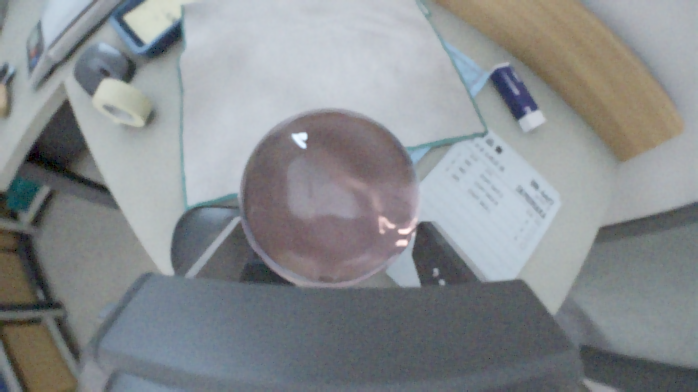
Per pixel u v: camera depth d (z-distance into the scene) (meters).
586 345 0.824
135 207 0.202
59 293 0.986
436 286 0.054
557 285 0.176
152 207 0.202
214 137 0.213
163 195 0.204
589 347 0.801
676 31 0.084
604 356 0.698
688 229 0.233
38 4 0.356
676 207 0.170
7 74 0.259
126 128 0.223
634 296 0.442
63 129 0.341
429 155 0.206
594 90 0.180
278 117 0.211
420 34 0.231
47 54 0.234
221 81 0.225
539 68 0.216
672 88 0.118
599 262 0.509
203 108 0.221
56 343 0.801
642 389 0.420
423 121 0.207
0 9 0.433
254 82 0.220
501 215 0.188
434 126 0.206
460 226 0.188
